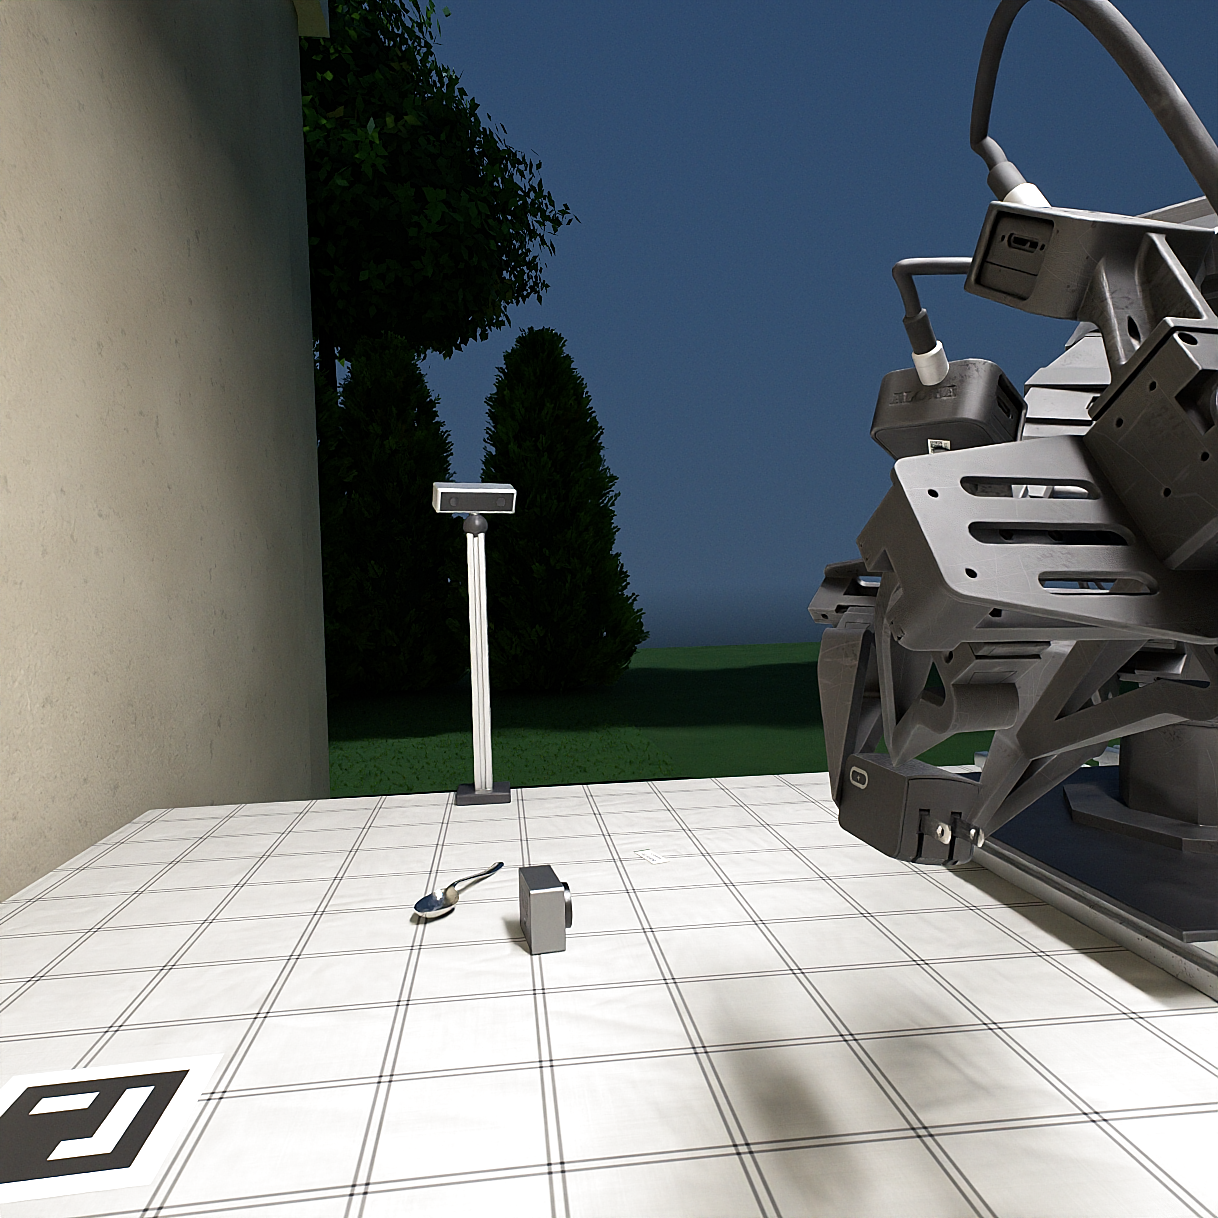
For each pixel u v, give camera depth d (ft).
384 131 32.420
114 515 3.535
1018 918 1.996
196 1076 1.439
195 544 4.507
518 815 3.009
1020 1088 1.341
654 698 26.612
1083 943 1.856
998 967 1.750
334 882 2.371
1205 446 0.664
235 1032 1.578
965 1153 1.195
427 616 28.163
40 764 2.900
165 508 4.101
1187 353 0.679
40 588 2.934
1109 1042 1.467
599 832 2.772
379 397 28.650
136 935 2.048
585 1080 1.388
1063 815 2.278
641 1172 1.171
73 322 3.246
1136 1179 1.141
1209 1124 1.251
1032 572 0.668
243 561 5.390
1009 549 0.678
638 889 2.244
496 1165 1.193
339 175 30.224
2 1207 1.153
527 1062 1.445
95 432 3.391
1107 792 2.387
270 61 6.679
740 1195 1.123
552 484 27.622
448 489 3.145
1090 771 2.775
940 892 2.169
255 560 5.673
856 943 1.878
